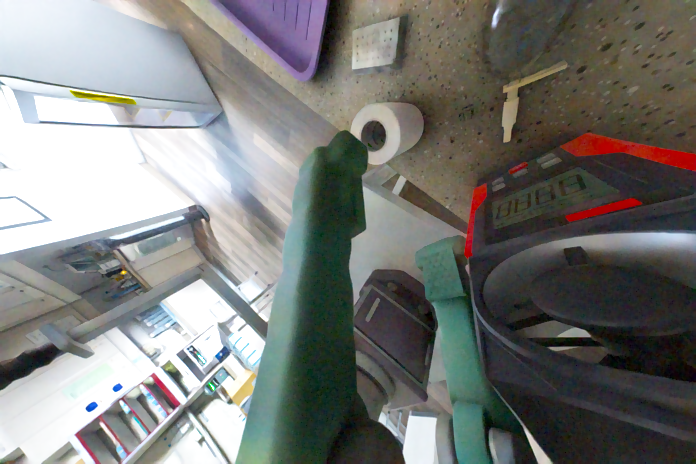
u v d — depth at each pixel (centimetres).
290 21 21.5
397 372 37.8
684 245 5.7
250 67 136.2
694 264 5.9
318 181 6.2
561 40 13.9
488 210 12.6
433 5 15.9
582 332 37.6
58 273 338.0
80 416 291.5
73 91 118.8
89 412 295.8
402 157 21.8
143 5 162.1
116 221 255.8
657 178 7.4
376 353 39.0
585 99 14.4
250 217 238.5
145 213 273.3
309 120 130.4
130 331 367.6
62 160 272.1
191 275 45.6
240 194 224.8
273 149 161.5
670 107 13.5
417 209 46.4
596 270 5.9
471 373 8.3
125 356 328.3
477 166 18.7
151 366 329.1
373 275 55.2
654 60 13.1
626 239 6.3
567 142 14.1
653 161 8.2
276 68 25.1
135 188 291.1
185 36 154.5
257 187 200.0
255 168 186.6
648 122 14.0
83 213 250.8
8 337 315.9
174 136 238.3
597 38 13.5
